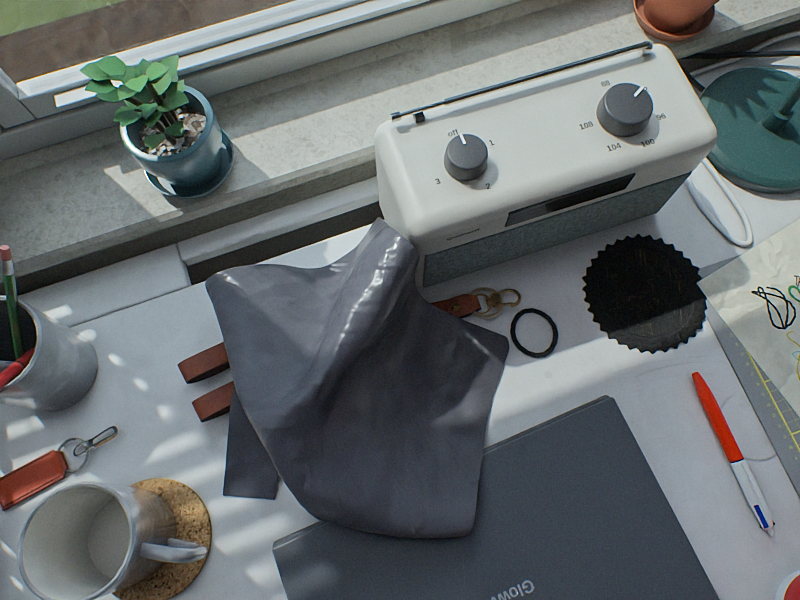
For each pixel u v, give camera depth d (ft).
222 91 2.041
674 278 1.984
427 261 1.700
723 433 1.795
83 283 1.978
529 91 1.659
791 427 1.832
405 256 1.583
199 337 1.922
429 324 1.890
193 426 1.834
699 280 1.976
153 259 2.006
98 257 2.085
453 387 1.852
